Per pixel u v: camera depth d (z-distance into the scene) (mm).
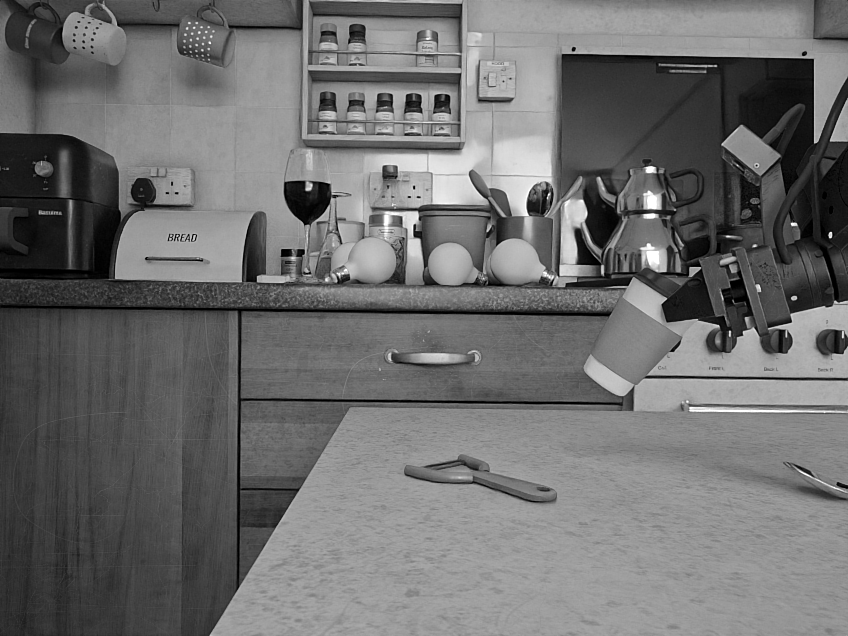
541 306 1042
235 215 1492
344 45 1618
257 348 1063
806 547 408
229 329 1061
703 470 590
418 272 1635
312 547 397
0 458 1061
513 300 1042
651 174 1410
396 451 646
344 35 1617
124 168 1618
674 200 1403
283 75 1618
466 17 1546
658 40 1629
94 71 1611
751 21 1639
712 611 322
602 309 1044
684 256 1385
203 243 1420
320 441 1068
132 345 1060
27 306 1075
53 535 1065
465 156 1629
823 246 518
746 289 523
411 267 1634
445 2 1545
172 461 1065
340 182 1626
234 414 1065
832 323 1051
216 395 1064
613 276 1209
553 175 1633
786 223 549
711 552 398
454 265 1193
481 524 441
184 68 1614
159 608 1071
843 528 443
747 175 575
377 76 1582
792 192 517
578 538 418
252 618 309
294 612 315
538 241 1462
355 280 1221
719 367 1050
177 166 1620
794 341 1051
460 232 1446
